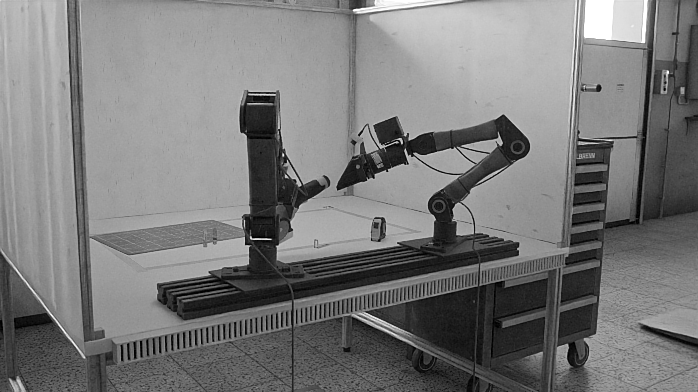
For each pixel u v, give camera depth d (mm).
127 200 2463
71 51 1181
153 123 2478
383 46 2778
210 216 2495
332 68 2899
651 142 6261
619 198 5989
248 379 2795
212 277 1574
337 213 2597
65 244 1292
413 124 2664
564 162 2094
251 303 1479
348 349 3105
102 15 2321
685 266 4707
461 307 2579
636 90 5914
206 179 2632
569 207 2082
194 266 1809
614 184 5916
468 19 2381
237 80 2649
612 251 5123
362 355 3069
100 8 2313
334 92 2923
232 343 3182
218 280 1558
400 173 2747
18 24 1537
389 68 2759
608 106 5714
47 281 1492
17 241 1747
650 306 3818
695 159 6753
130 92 2413
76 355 2997
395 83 2732
